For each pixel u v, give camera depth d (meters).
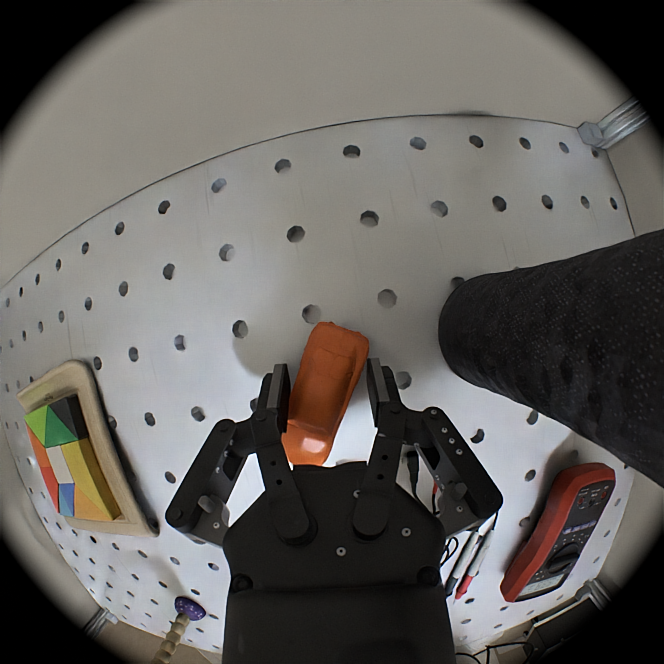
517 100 0.138
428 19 0.077
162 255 0.187
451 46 0.095
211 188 0.182
